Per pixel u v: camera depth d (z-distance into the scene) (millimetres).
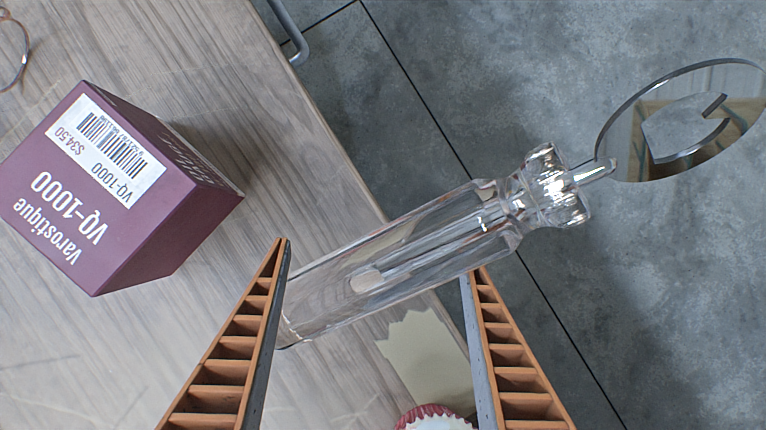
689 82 123
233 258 339
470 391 351
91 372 333
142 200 237
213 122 338
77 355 333
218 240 338
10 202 233
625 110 128
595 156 143
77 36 331
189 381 135
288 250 183
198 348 338
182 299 337
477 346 154
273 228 341
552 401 138
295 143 341
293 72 342
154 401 336
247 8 339
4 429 330
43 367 331
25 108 329
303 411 343
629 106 127
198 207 266
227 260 339
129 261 240
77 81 331
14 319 330
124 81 333
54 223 235
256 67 339
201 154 337
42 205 234
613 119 131
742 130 142
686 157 149
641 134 137
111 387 334
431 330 348
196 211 269
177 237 277
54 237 235
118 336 334
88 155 235
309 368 343
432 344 349
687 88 124
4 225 329
